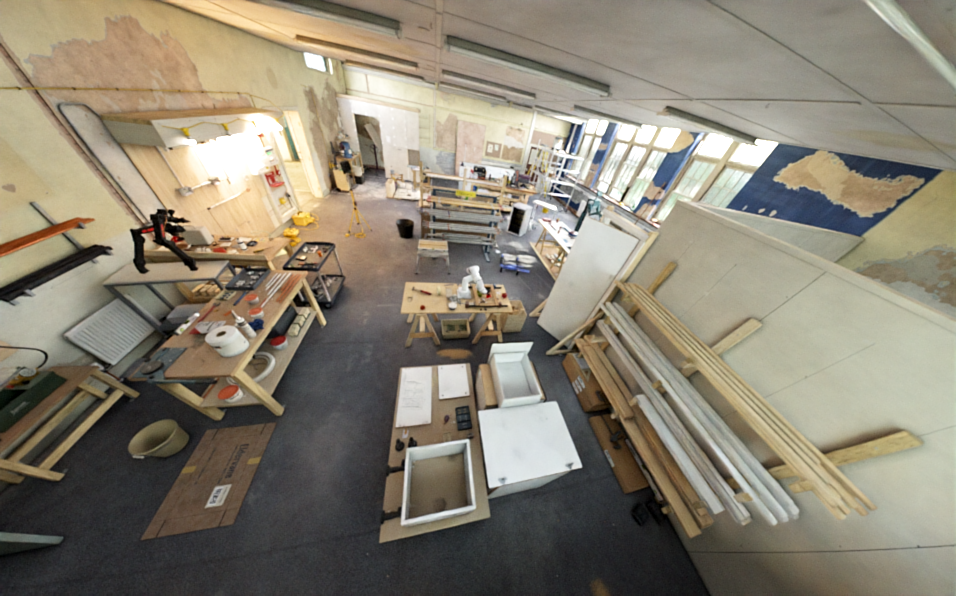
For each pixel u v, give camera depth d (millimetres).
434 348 3174
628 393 2490
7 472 1464
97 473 1631
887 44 707
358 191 7376
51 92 1679
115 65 2067
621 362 2725
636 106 2996
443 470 1688
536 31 1409
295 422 2190
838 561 1148
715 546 1729
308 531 1657
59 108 1720
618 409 2334
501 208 4562
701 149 5173
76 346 1872
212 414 1997
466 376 2296
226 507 1656
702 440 1860
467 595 1559
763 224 2390
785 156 3740
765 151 4105
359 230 5385
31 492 1469
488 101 8905
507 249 5999
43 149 1660
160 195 2514
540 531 1898
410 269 4528
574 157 8393
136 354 2302
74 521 1427
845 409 1167
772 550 1412
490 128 9565
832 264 1238
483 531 1839
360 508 1812
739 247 1643
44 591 1190
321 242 3320
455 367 2353
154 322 2381
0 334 1475
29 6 1521
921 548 917
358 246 4839
